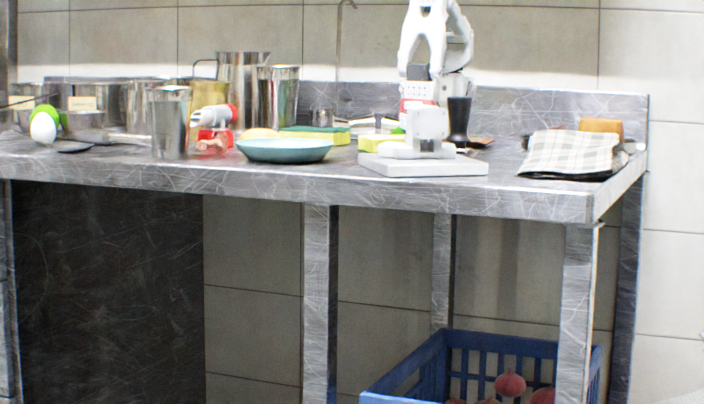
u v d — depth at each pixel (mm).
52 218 1714
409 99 1452
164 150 1509
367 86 1989
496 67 1911
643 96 1786
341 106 2017
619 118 1809
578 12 1834
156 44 2191
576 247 1264
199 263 2199
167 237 2070
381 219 2049
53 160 1535
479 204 1284
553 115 1856
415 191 1315
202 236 2202
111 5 2223
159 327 2065
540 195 1252
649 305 1864
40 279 1695
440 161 1375
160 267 2053
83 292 1814
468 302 2003
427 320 2043
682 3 1756
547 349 1771
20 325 1652
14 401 1666
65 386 1779
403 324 2065
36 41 2320
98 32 2247
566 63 1857
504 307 1976
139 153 1589
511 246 1952
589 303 1269
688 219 1812
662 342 1864
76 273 1790
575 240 1263
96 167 1505
